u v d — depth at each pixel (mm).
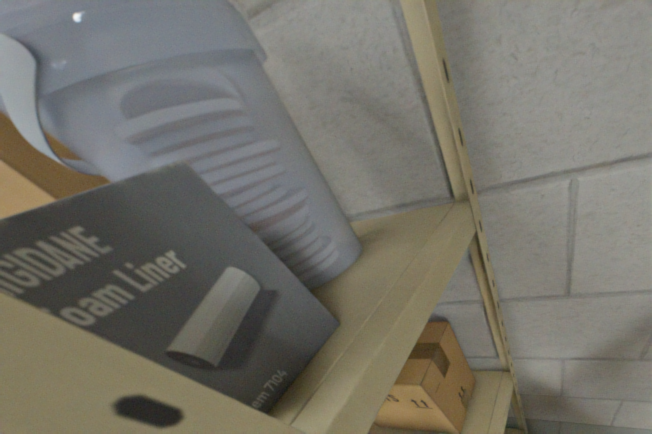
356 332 216
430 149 347
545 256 442
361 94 314
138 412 84
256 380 168
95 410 76
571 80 271
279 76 315
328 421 159
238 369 159
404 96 308
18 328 65
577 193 355
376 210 434
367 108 324
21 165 244
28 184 252
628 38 243
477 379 735
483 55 269
